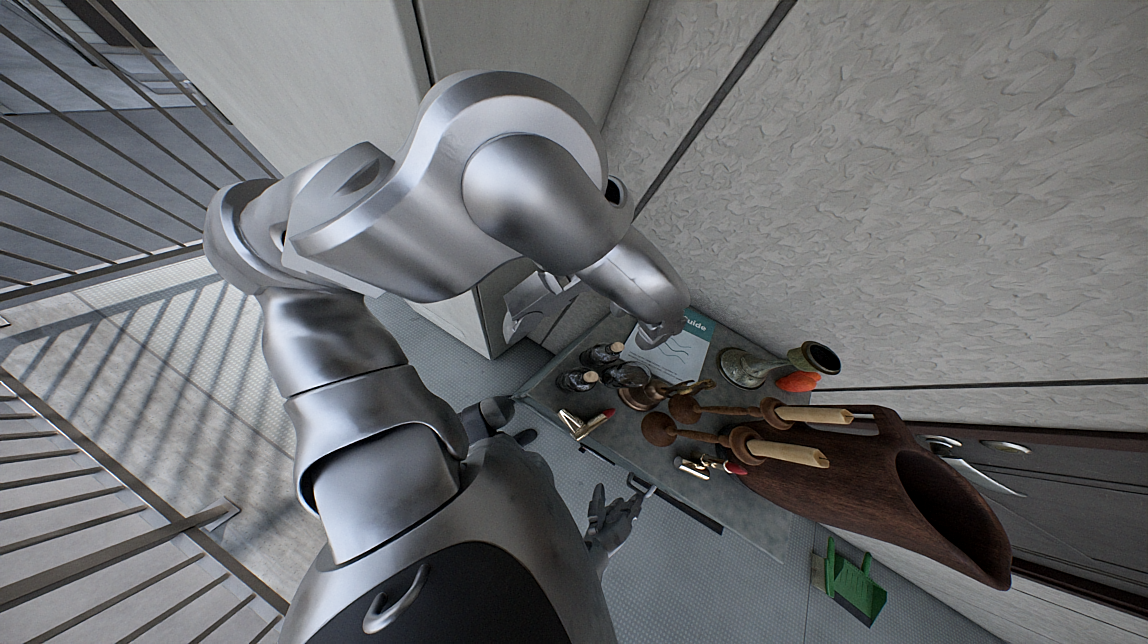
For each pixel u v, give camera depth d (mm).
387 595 99
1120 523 392
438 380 1129
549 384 327
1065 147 172
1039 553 552
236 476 818
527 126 53
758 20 197
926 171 211
